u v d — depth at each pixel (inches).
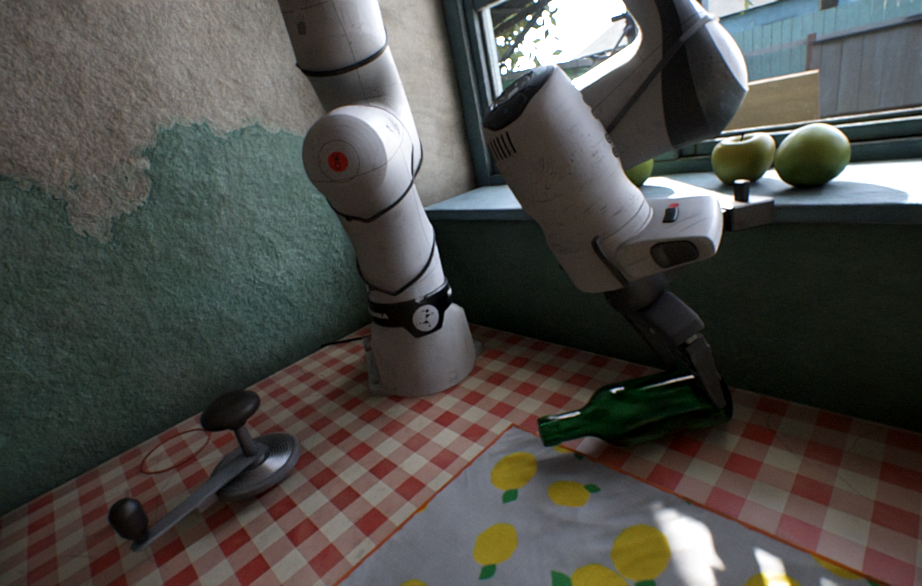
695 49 12.56
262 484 18.45
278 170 30.33
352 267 35.07
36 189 22.27
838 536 13.04
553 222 14.07
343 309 34.93
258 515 18.56
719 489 15.29
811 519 13.67
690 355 14.65
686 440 17.63
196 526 18.69
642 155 15.09
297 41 19.41
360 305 35.95
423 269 22.72
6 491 22.73
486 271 30.62
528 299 28.79
